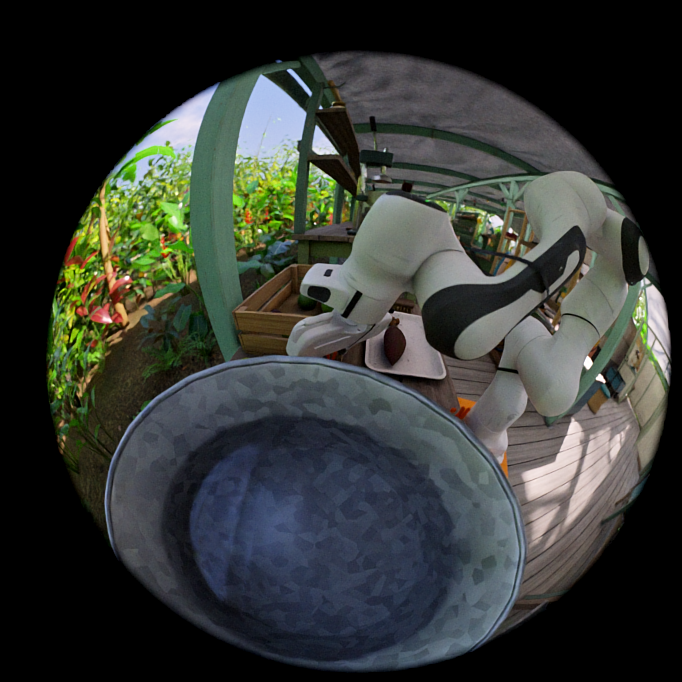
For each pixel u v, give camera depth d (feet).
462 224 9.322
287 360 0.648
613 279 0.273
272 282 1.782
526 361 0.857
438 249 0.638
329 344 1.005
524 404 1.050
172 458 0.467
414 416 0.622
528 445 3.123
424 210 0.459
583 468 2.229
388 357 1.565
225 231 1.095
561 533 1.162
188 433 0.546
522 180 3.252
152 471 0.353
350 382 0.676
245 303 1.382
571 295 0.610
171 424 0.473
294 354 0.920
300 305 1.977
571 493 1.846
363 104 1.688
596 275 0.398
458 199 9.339
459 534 0.446
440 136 2.855
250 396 0.687
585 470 2.206
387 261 0.609
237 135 0.521
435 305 0.568
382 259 0.607
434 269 0.624
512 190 4.109
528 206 0.407
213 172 0.623
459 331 0.528
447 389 1.490
